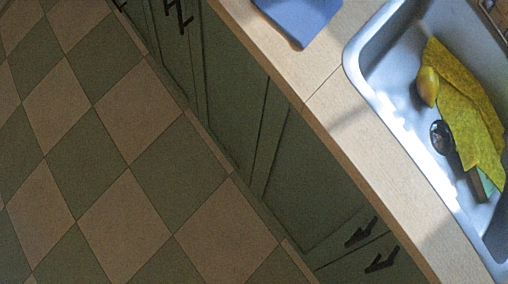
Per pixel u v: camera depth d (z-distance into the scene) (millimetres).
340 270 1063
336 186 800
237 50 835
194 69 1154
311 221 1062
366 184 624
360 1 731
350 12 720
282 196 1157
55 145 1522
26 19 1711
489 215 790
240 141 1201
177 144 1569
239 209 1509
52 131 1539
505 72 762
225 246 1461
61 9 1737
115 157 1530
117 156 1532
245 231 1485
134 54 1682
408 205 610
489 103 854
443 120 855
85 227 1430
